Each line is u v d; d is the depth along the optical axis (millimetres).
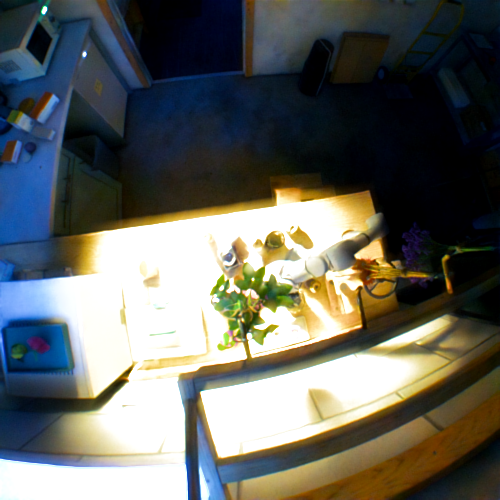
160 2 2606
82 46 1227
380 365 632
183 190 1916
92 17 1326
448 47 2457
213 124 2161
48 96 999
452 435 283
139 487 271
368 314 1005
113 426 427
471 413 315
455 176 2457
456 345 604
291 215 1103
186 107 2171
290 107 2363
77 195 1151
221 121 2184
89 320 600
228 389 637
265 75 2448
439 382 288
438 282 1752
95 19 1349
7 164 903
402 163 2377
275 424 450
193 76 2297
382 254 1010
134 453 341
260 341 474
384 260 801
